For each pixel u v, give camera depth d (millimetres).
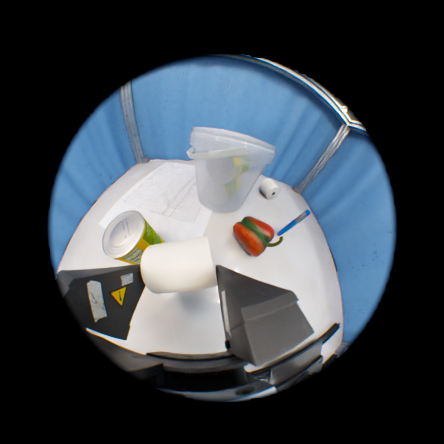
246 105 197
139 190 258
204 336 106
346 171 189
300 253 242
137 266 69
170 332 97
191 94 155
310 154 312
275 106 175
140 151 327
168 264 79
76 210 112
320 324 116
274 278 189
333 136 172
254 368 67
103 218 172
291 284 184
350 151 133
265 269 199
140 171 328
